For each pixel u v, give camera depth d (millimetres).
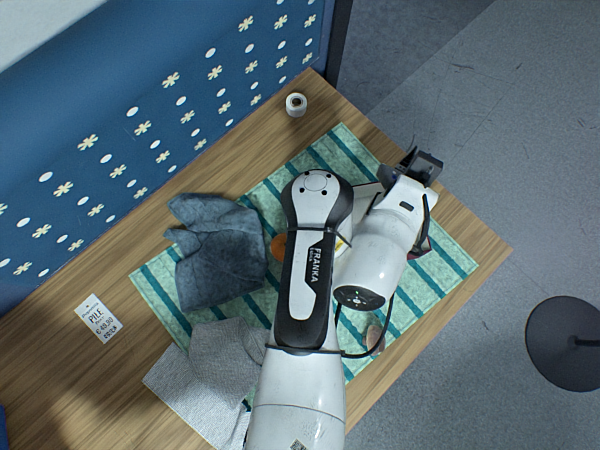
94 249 795
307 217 504
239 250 770
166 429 709
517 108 1930
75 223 454
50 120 334
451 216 828
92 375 731
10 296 731
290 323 441
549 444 1531
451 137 1881
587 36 2053
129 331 754
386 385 736
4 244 394
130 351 744
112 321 756
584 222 1778
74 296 769
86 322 755
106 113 362
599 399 1578
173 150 491
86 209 450
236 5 384
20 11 370
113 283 777
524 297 1682
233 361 724
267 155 858
